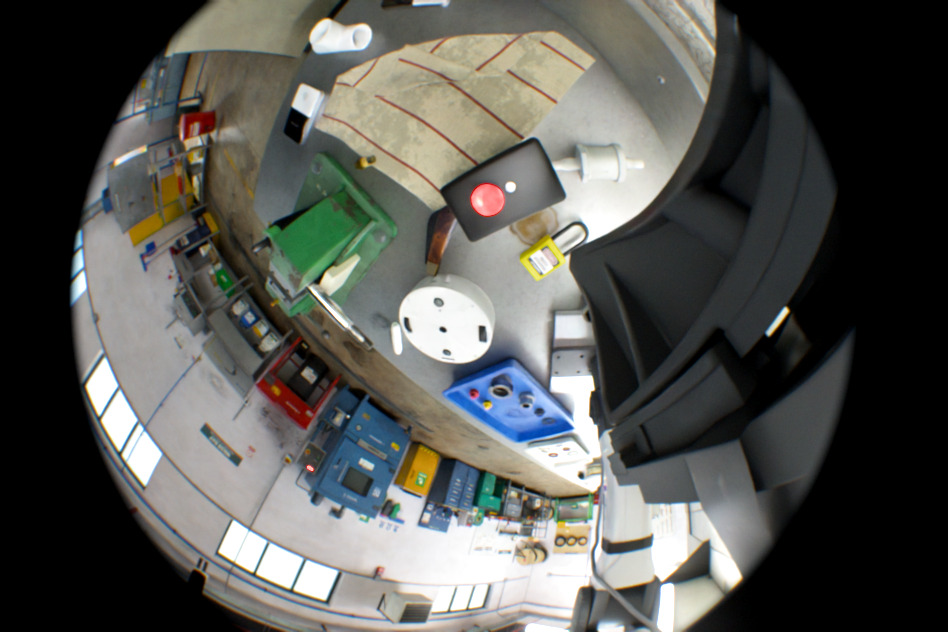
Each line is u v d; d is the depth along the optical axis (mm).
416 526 2522
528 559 2888
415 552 2149
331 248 241
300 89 177
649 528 89
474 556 2658
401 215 295
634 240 53
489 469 3588
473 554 2672
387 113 211
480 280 324
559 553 3100
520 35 120
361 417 2467
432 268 316
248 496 1135
